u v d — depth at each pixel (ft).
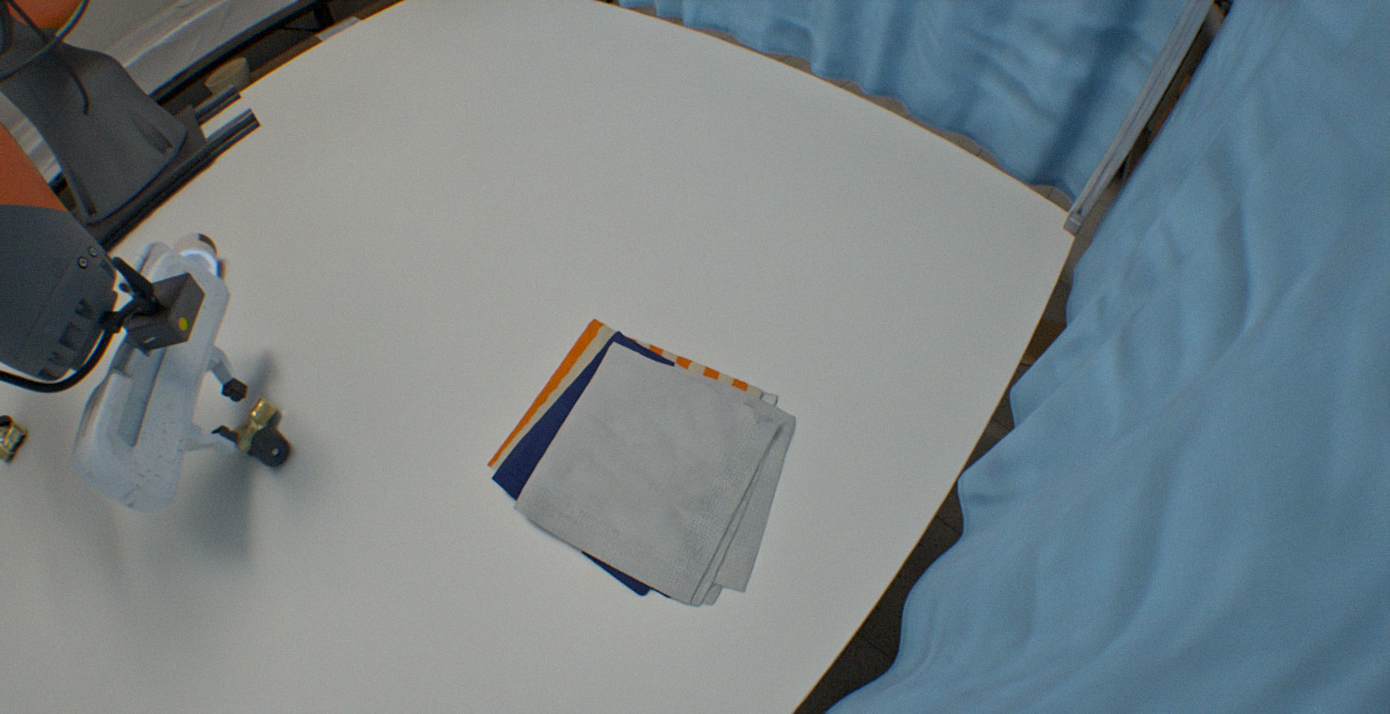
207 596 0.944
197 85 5.767
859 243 1.584
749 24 2.188
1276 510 0.251
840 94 2.063
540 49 2.281
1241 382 0.333
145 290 0.681
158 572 0.951
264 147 1.963
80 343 0.618
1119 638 0.376
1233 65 0.731
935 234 1.622
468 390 1.292
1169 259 0.726
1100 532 0.478
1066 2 1.260
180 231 1.671
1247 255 0.413
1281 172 0.351
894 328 1.417
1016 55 1.546
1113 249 1.240
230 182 1.831
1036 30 1.422
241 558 1.011
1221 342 0.451
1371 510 0.166
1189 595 0.316
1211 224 0.615
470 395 1.285
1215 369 0.404
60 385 0.615
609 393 1.224
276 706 0.837
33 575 0.843
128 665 0.797
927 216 1.666
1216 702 0.190
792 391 1.310
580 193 1.683
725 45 2.283
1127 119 1.299
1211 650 0.244
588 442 1.163
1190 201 0.666
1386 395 0.170
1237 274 0.430
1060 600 0.515
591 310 1.429
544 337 1.381
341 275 1.501
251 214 1.694
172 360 0.881
